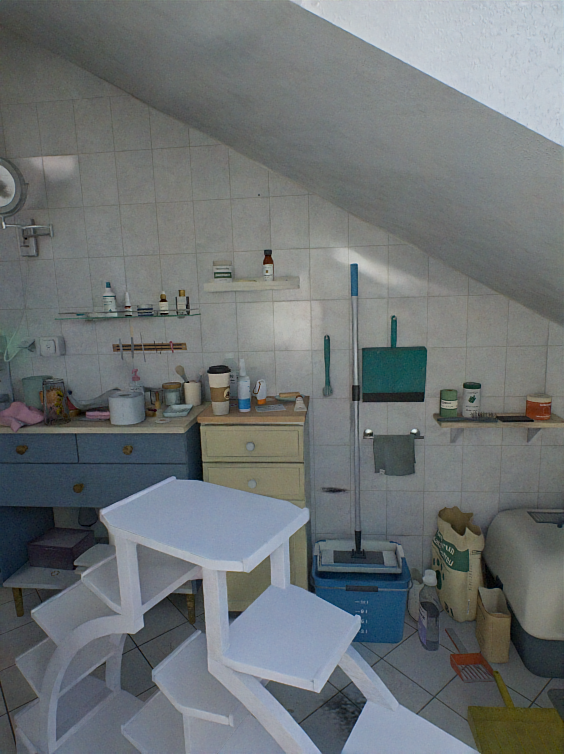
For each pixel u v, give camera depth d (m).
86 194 1.880
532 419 1.729
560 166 0.660
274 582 0.934
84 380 2.019
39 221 1.918
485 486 1.923
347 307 1.854
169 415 1.724
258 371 1.935
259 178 1.804
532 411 1.751
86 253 1.922
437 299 1.815
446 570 1.742
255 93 1.036
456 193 0.986
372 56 0.637
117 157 1.843
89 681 1.376
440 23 0.597
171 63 1.145
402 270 1.809
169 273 1.902
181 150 1.815
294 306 1.874
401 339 1.855
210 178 1.822
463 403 1.818
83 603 1.163
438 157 0.852
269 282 1.749
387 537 2.004
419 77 0.627
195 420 1.718
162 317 1.936
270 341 1.909
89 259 1.925
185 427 1.601
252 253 1.855
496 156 0.731
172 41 0.991
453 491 1.941
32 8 1.327
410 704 1.407
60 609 1.143
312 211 1.805
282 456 1.629
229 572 1.725
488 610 1.671
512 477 1.905
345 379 1.905
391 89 0.698
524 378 1.833
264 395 1.796
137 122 1.813
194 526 0.831
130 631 0.883
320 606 0.869
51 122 1.845
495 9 0.589
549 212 0.832
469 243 1.325
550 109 0.602
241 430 1.628
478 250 1.348
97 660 1.216
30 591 2.019
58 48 1.677
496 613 1.516
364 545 1.846
